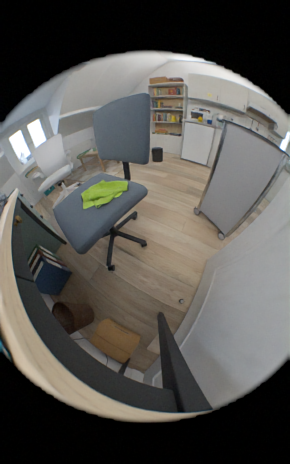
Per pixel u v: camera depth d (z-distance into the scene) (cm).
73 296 63.3
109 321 51.4
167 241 84.6
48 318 6.8
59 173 74.0
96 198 41.4
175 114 118.4
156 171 144.6
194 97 54.9
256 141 16.9
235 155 33.8
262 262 18.5
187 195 112.4
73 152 163.8
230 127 23.1
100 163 141.6
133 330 52.3
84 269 75.2
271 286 11.4
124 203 41.6
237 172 39.7
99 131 32.5
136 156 36.4
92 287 68.0
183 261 75.6
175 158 178.0
